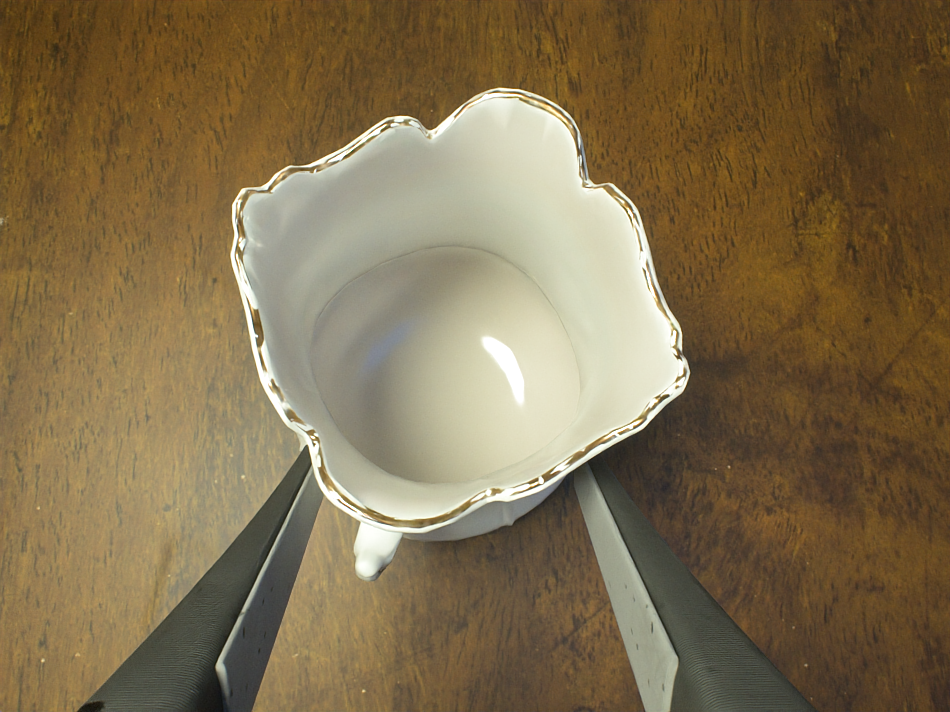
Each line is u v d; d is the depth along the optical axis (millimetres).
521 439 216
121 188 238
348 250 151
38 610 203
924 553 230
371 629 210
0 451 213
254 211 115
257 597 97
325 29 260
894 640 222
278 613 108
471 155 134
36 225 232
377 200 137
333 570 213
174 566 209
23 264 228
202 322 229
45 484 212
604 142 259
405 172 133
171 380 223
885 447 238
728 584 222
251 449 220
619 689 212
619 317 131
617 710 210
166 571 209
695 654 84
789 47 277
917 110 274
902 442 239
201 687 79
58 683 199
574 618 216
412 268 213
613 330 134
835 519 231
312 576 212
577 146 124
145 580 208
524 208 145
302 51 257
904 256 258
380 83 257
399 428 215
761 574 224
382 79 257
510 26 268
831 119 270
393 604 212
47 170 237
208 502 215
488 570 217
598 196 125
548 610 215
